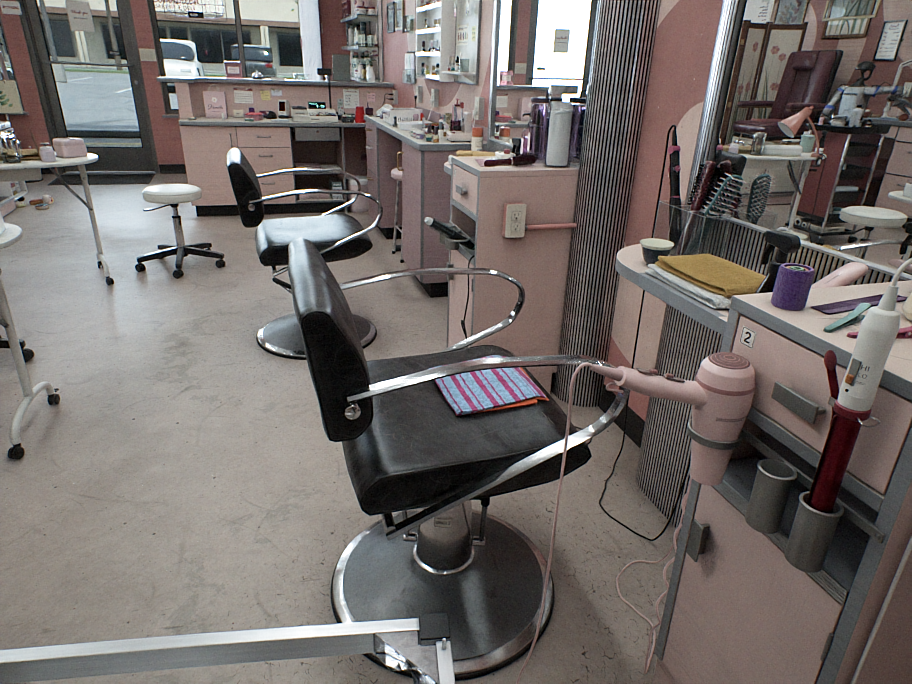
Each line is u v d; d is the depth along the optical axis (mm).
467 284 2401
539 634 1503
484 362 1100
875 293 1055
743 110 1490
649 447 1976
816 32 1288
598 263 2293
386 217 4751
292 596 1604
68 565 1685
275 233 2788
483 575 1570
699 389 977
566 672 1428
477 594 1526
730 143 1539
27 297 3464
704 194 1580
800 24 1323
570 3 2229
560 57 2333
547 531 1851
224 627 1514
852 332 881
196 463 2110
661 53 1978
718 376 956
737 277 1347
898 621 893
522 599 1556
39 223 4910
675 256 1467
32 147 6665
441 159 3351
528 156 2248
